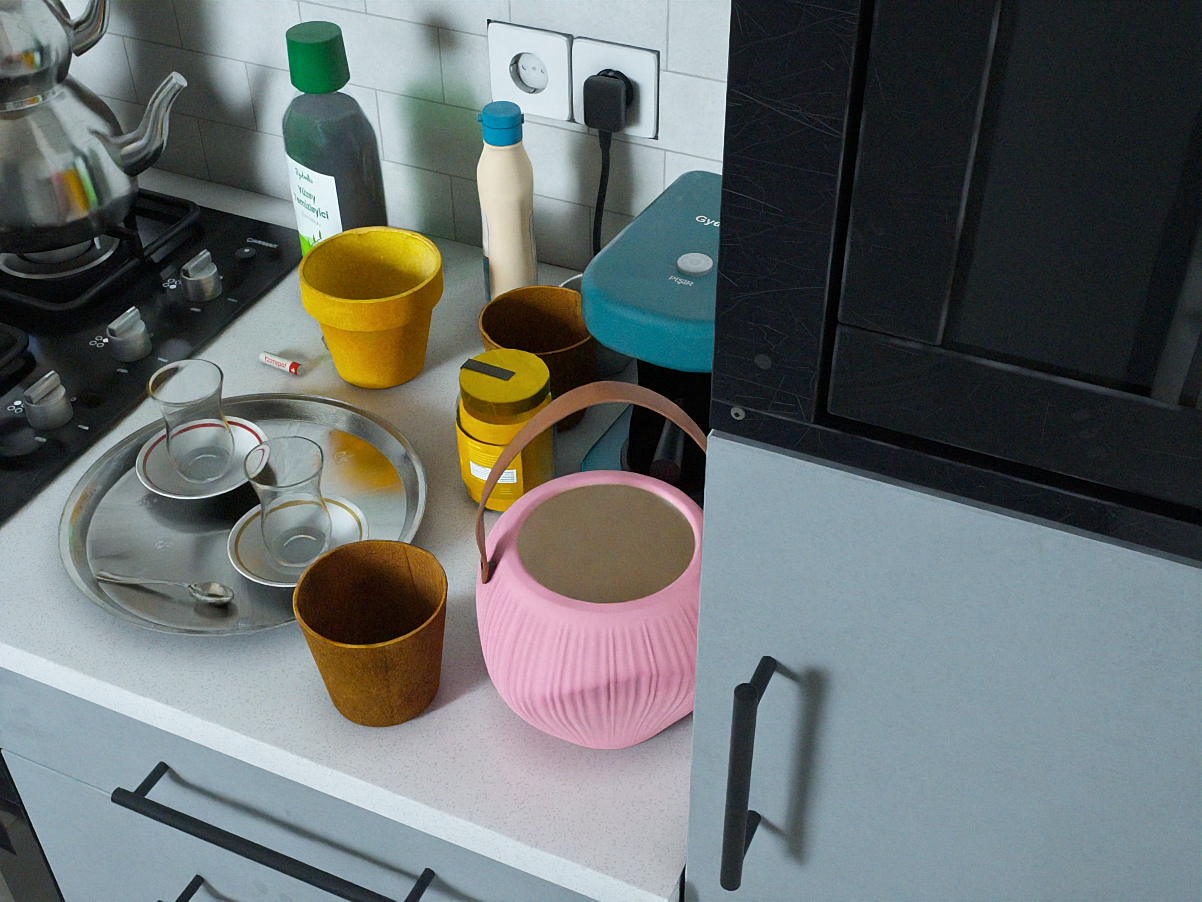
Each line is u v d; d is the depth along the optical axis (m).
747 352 0.616
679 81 1.233
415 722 0.971
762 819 0.808
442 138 1.376
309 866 1.002
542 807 0.917
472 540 1.109
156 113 1.342
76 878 1.278
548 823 0.908
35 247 1.331
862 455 0.624
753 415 0.636
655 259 1.032
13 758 1.181
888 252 0.564
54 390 1.205
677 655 0.849
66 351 1.292
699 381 1.127
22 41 1.245
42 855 1.281
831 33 0.515
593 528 0.992
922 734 0.711
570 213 1.366
